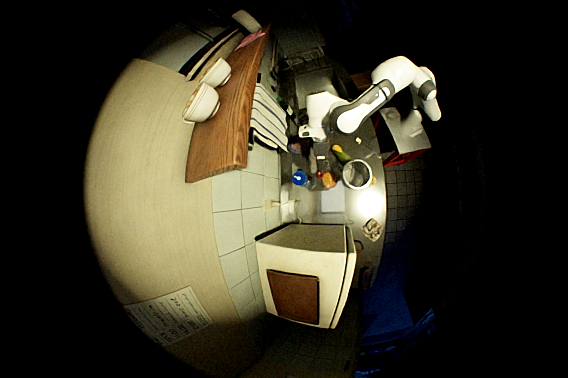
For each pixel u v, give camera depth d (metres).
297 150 0.729
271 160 0.644
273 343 0.379
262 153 0.570
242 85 0.150
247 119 0.155
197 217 0.268
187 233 0.231
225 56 0.264
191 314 0.133
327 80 0.812
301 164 0.726
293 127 0.759
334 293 0.273
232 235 0.374
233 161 0.137
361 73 1.035
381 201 0.510
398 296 0.756
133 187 0.103
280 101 0.604
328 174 0.641
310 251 0.326
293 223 0.736
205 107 0.145
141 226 0.114
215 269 0.284
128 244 0.066
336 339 0.352
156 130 0.144
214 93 0.145
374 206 0.528
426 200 0.804
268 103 0.388
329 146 0.650
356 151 0.579
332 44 1.267
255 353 0.213
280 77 0.641
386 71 0.131
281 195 0.680
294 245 0.379
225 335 0.178
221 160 0.150
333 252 0.298
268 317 0.446
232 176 0.397
